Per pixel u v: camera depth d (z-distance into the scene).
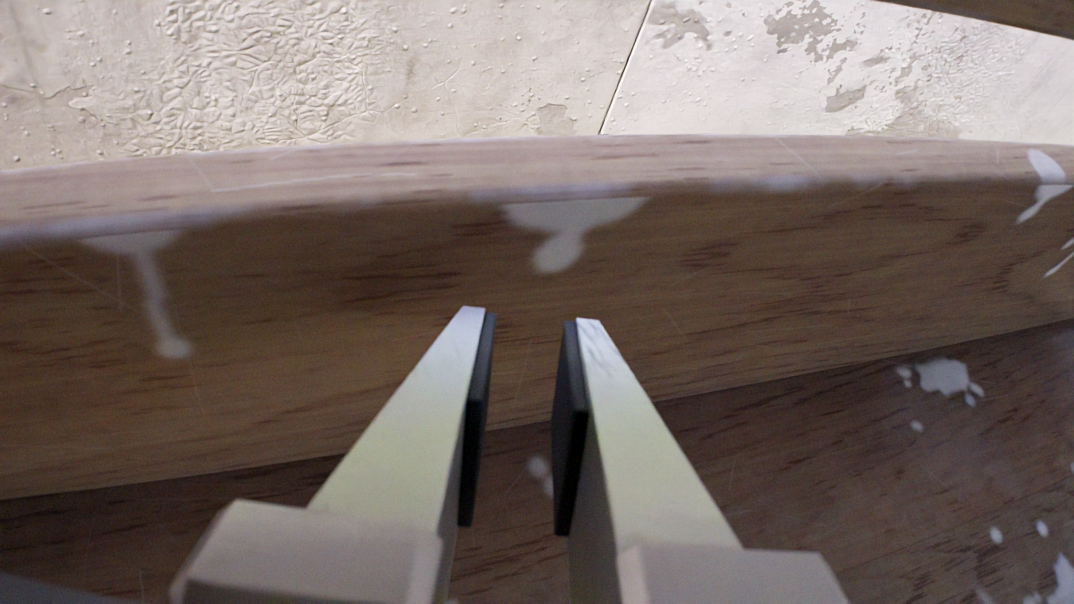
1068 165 0.171
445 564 0.073
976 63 1.293
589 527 0.074
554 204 0.118
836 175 0.138
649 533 0.059
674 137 0.132
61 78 0.801
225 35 0.836
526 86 1.061
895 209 0.152
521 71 1.032
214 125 0.949
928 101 1.363
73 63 0.791
